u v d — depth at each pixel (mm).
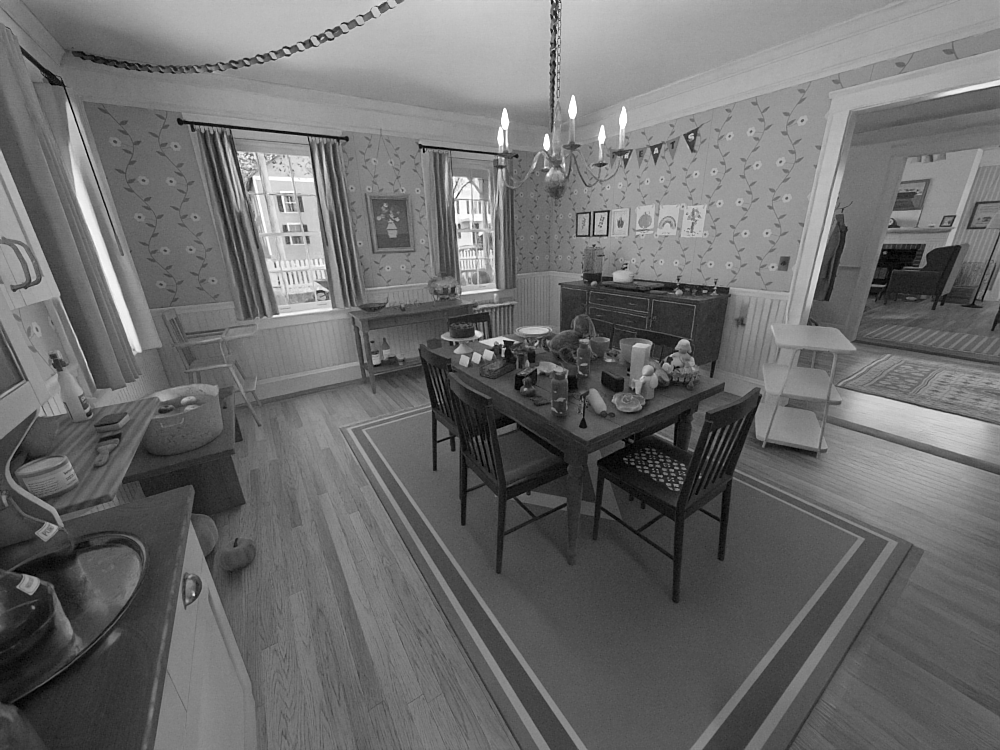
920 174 7518
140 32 2376
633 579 1710
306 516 2168
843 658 1375
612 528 2008
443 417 2285
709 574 1724
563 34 2546
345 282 3811
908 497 2181
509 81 3302
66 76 2623
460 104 3845
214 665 944
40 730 520
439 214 4206
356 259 3825
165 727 621
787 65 2797
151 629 652
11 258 1098
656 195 3851
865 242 4809
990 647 1402
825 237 2878
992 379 3740
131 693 560
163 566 779
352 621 1566
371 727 1224
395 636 1502
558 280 5305
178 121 2896
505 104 3883
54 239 1640
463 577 1745
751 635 1461
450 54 2781
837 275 5102
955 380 3741
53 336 1668
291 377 3895
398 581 1741
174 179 3052
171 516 922
